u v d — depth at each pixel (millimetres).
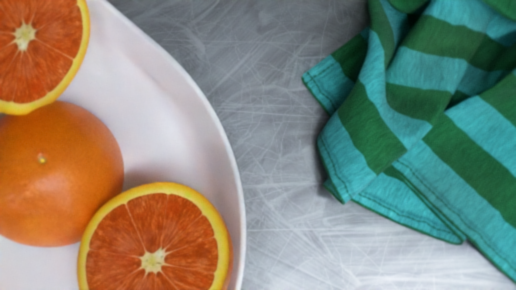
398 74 487
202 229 433
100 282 442
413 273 483
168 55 471
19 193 442
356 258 484
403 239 486
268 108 500
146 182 484
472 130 492
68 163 445
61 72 468
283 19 510
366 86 467
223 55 506
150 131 490
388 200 489
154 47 471
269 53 506
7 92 446
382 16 490
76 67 475
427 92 483
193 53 506
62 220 450
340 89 501
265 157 495
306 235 486
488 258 479
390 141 463
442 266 483
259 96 501
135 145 488
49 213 446
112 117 491
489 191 482
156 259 436
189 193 440
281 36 508
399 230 487
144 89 492
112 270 442
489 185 483
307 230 487
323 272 482
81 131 456
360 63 504
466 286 481
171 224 439
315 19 510
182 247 434
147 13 511
